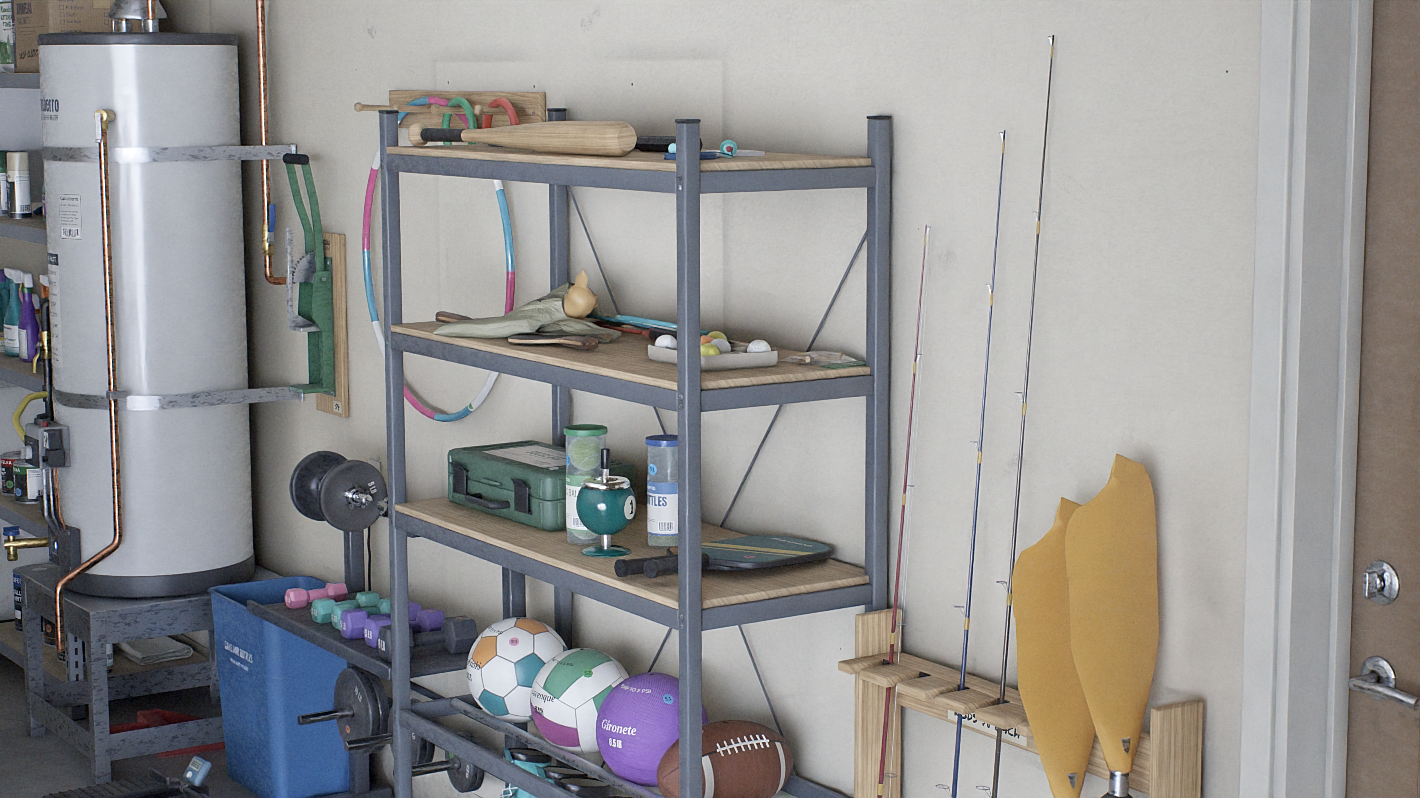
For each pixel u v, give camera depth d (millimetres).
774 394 3921
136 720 6644
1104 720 3432
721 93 4448
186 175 6019
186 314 6060
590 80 4851
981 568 3909
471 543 4506
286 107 6170
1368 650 3370
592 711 4517
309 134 6061
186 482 6113
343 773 5919
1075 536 3401
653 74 4645
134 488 6076
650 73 4654
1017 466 3811
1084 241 3636
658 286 4692
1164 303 3500
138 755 6090
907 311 4022
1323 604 3369
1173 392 3499
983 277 3846
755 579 4062
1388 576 3319
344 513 5390
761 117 4343
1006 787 3900
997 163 3794
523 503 4518
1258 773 3394
